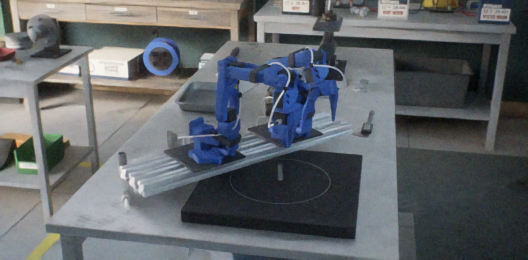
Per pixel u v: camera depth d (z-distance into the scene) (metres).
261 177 1.514
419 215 3.157
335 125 1.756
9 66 2.919
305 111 1.541
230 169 1.542
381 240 1.311
